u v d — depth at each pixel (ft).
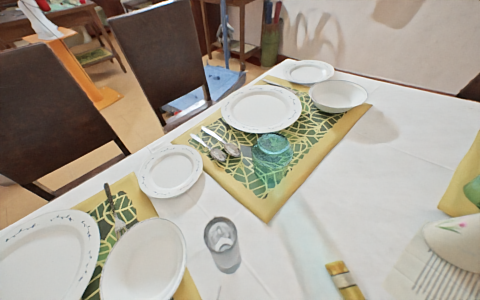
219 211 1.418
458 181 1.379
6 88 2.144
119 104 7.315
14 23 6.341
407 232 1.214
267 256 1.196
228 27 6.078
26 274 1.303
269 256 1.195
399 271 1.099
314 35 6.380
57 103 2.436
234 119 2.021
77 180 3.146
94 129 2.828
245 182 1.545
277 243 1.236
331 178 1.492
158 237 1.325
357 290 1.017
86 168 5.305
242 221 1.350
